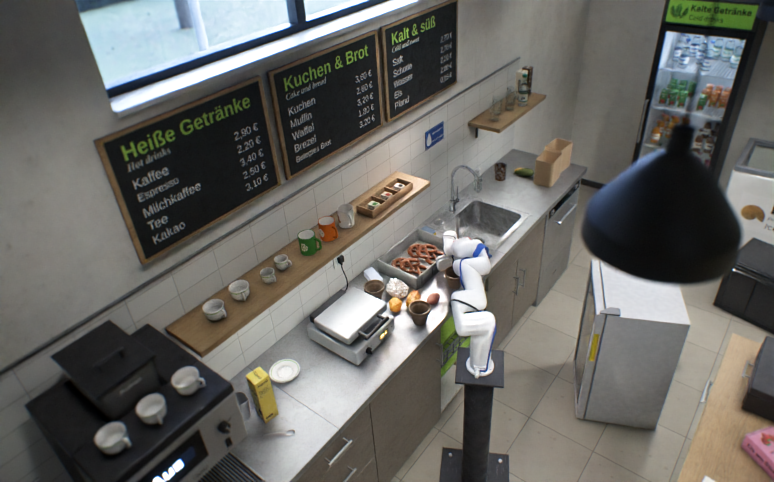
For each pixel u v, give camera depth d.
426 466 3.199
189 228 2.145
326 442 2.313
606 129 5.252
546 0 4.105
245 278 2.454
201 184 2.126
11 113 1.571
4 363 1.771
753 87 4.353
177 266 2.176
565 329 4.023
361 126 2.790
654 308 2.921
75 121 1.716
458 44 3.331
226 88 2.093
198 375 1.778
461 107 3.573
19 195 1.654
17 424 1.858
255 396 2.334
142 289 2.085
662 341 2.910
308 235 2.587
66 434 1.694
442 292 3.046
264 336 2.726
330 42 2.481
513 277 3.590
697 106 4.235
